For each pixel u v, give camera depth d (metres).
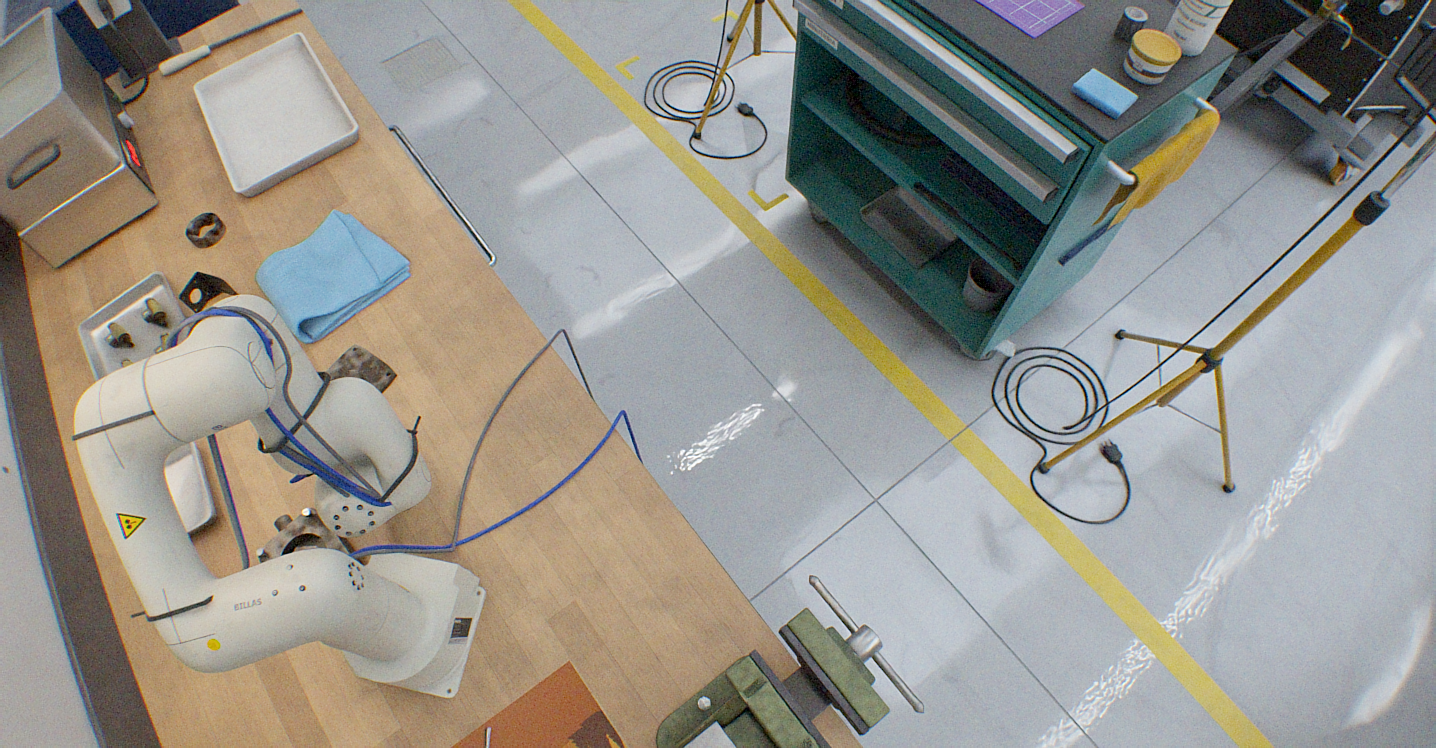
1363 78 1.903
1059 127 1.239
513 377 0.978
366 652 0.679
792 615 1.710
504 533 0.881
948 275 1.979
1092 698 1.619
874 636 0.763
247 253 1.077
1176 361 2.025
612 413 1.948
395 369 0.984
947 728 1.595
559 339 2.052
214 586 0.576
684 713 0.775
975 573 1.754
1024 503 1.834
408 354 0.994
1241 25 2.131
